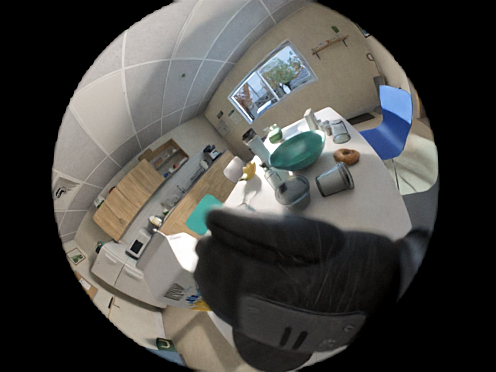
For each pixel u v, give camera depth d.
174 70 0.780
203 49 0.720
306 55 0.924
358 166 0.215
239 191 0.667
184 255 0.106
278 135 0.837
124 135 0.924
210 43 0.671
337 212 0.197
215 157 2.631
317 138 0.386
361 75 0.649
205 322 0.535
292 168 0.350
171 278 0.078
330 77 1.031
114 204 1.012
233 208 0.050
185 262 0.096
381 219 0.105
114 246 0.806
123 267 0.694
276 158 0.522
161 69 0.621
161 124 1.639
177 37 0.352
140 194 1.395
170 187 2.067
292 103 1.790
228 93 2.152
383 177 0.137
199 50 0.702
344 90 1.056
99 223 0.724
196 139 2.700
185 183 2.327
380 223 0.103
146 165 1.536
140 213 1.515
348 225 0.158
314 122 0.495
